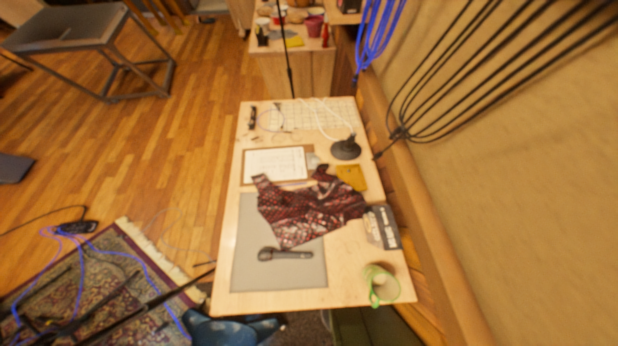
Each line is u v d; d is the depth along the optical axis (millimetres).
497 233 279
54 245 1332
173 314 1114
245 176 703
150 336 1064
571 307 204
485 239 300
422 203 417
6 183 1556
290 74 1127
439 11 348
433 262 366
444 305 346
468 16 291
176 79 2309
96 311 1127
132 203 1486
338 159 727
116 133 1868
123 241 1331
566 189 199
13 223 1416
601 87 169
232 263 555
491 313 302
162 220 1413
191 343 947
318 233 587
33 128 1917
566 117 194
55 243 1338
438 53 361
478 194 304
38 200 1510
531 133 225
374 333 555
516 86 181
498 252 280
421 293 502
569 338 208
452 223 367
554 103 202
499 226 275
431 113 397
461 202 340
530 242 237
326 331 1071
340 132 812
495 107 264
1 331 1042
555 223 211
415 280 526
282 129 821
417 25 414
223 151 1736
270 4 1587
